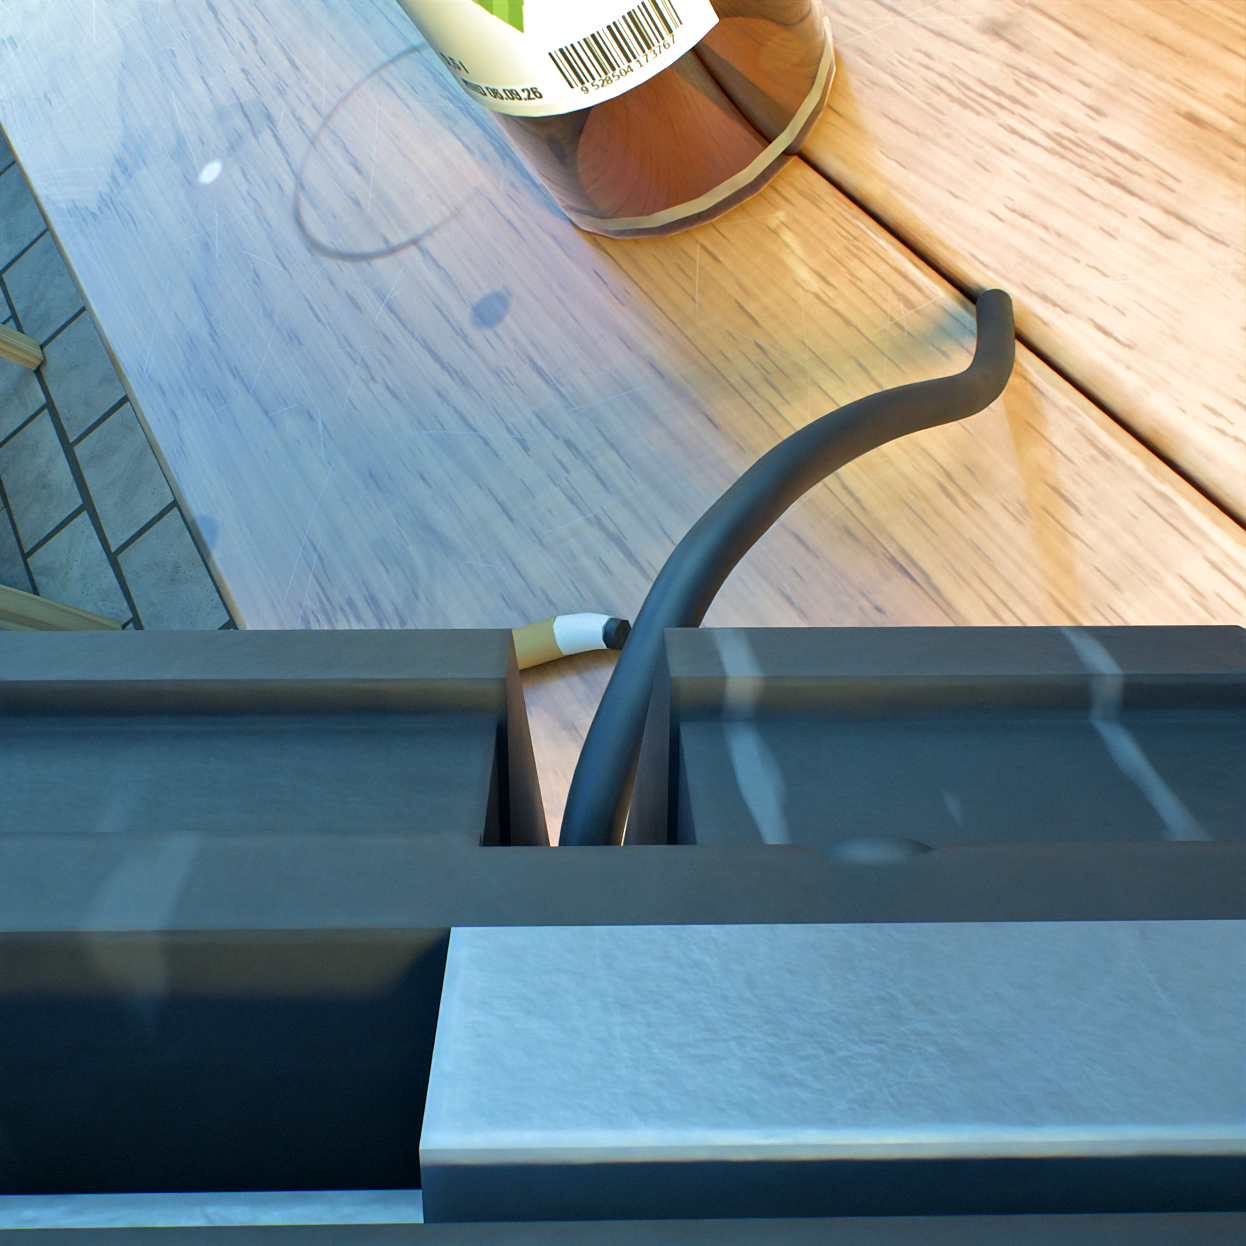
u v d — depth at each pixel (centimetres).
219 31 39.9
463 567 27.4
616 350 27.9
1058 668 5.6
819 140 27.8
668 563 14.2
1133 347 22.8
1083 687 5.6
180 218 36.9
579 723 24.7
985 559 22.5
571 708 24.9
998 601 22.1
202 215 36.5
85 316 178.4
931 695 5.6
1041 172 25.0
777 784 5.1
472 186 32.0
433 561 27.8
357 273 32.6
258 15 39.3
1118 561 21.4
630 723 13.6
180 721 5.5
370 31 36.5
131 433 164.0
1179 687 5.6
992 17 27.0
